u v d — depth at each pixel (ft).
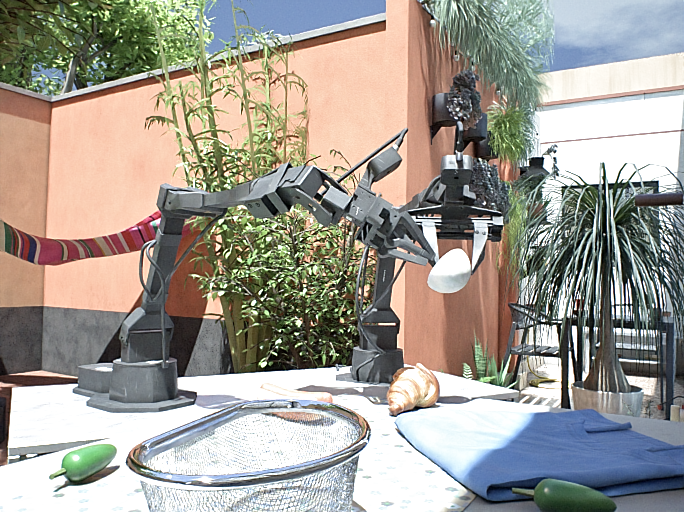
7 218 16.874
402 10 11.235
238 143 13.934
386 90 11.348
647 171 19.858
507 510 1.515
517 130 14.719
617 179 10.720
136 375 3.576
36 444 2.763
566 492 1.448
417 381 2.700
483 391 4.335
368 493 1.616
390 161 2.748
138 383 3.575
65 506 1.467
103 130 16.658
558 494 1.449
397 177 11.147
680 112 19.398
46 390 4.016
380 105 11.961
